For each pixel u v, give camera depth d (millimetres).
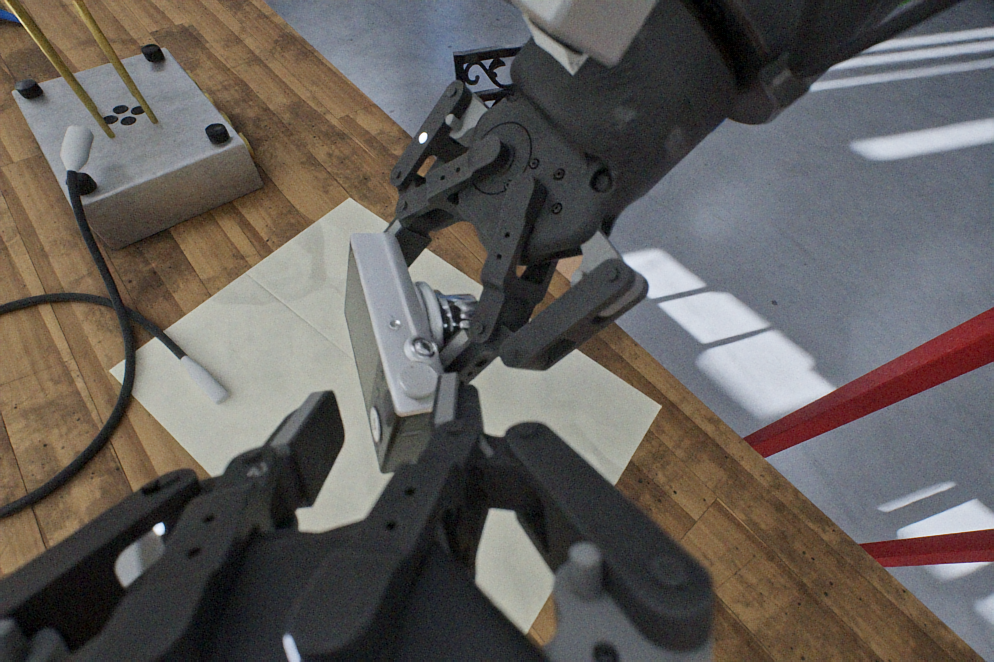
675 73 139
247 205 368
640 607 64
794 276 1501
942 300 1488
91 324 304
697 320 1384
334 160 402
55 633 81
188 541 81
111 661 57
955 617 1012
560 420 290
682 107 146
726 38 136
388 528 79
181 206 344
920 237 1634
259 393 287
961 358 443
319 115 432
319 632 57
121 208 318
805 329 1393
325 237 355
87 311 309
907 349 1378
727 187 1708
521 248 175
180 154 329
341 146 412
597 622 69
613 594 71
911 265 1560
